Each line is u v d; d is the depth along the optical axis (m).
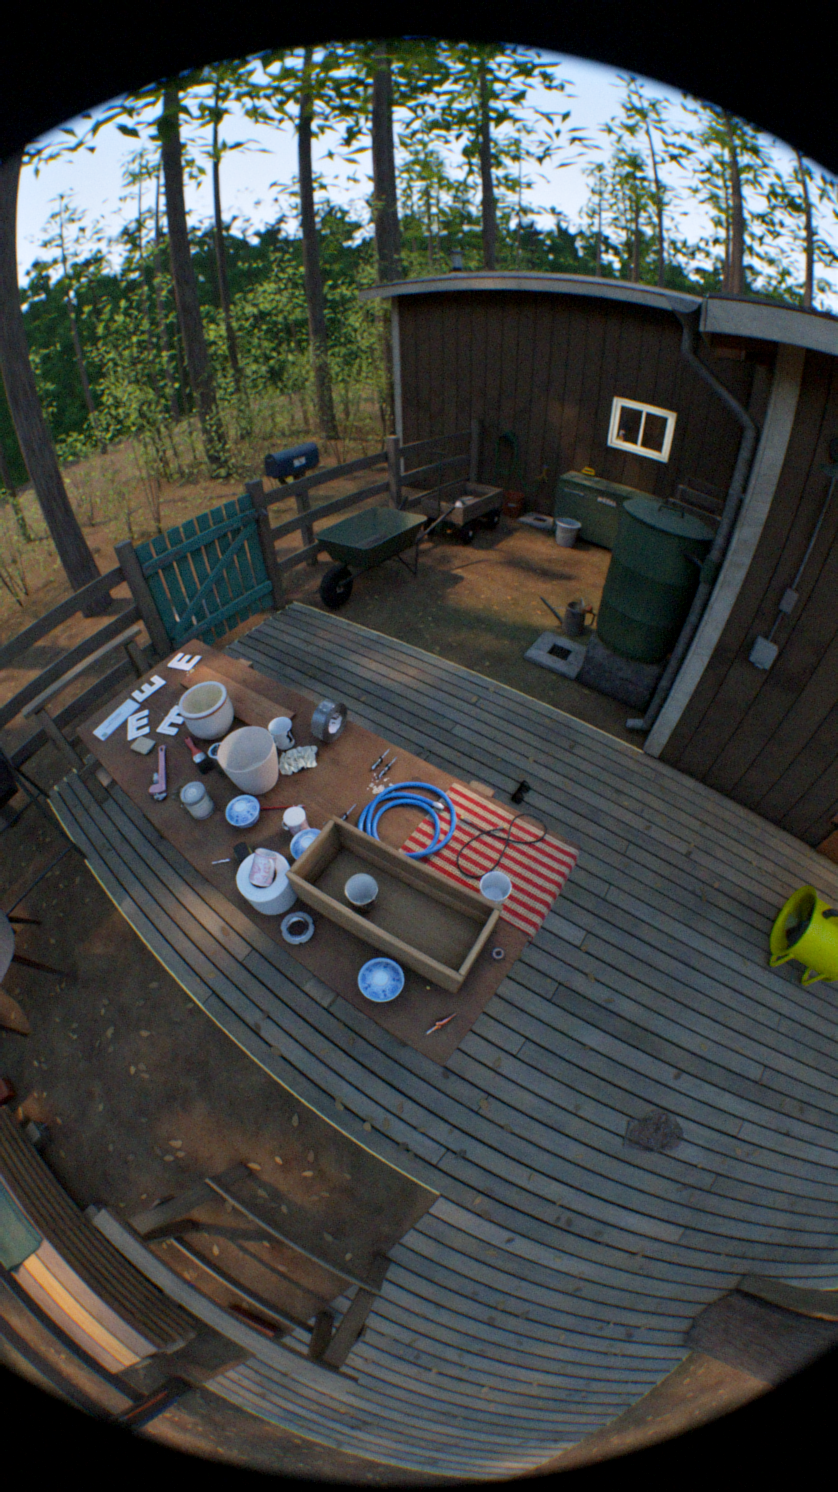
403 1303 0.824
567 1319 0.681
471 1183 1.206
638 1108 1.331
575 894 1.996
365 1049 1.589
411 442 5.220
